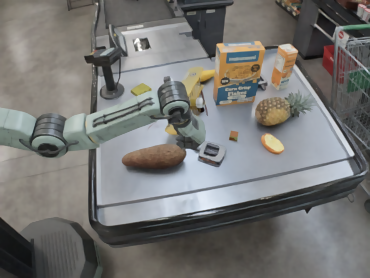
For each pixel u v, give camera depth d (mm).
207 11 2528
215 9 2533
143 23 1818
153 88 1383
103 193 1005
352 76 1697
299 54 3084
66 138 686
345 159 1100
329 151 1120
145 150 1040
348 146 1126
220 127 1212
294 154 1113
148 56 1552
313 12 2605
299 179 1050
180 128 758
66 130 686
